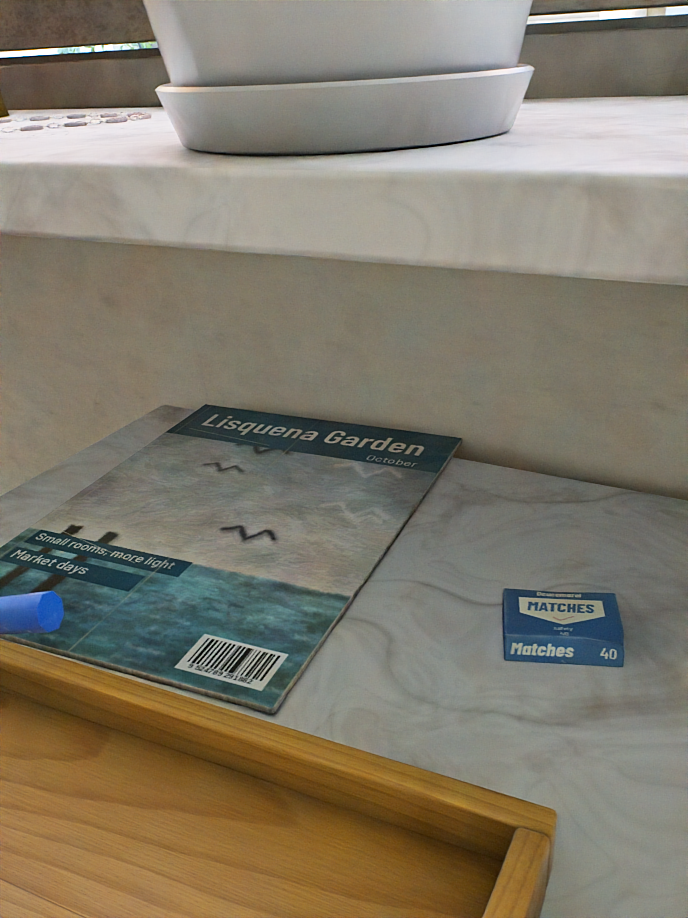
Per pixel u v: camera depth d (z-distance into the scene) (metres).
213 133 0.297
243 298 0.622
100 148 0.351
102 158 0.315
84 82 0.644
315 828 0.285
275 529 0.472
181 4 0.279
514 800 0.267
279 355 0.629
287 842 0.280
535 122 0.356
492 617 0.398
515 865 0.242
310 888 0.264
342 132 0.280
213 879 0.269
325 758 0.287
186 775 0.308
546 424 0.547
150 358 0.696
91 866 0.276
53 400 0.782
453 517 0.483
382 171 0.252
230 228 0.286
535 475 0.524
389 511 0.484
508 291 0.520
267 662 0.369
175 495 0.515
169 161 0.295
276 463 0.548
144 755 0.318
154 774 0.310
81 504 0.510
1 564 0.454
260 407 0.661
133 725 0.325
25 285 0.732
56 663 0.339
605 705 0.342
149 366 0.701
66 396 0.770
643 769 0.311
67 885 0.270
